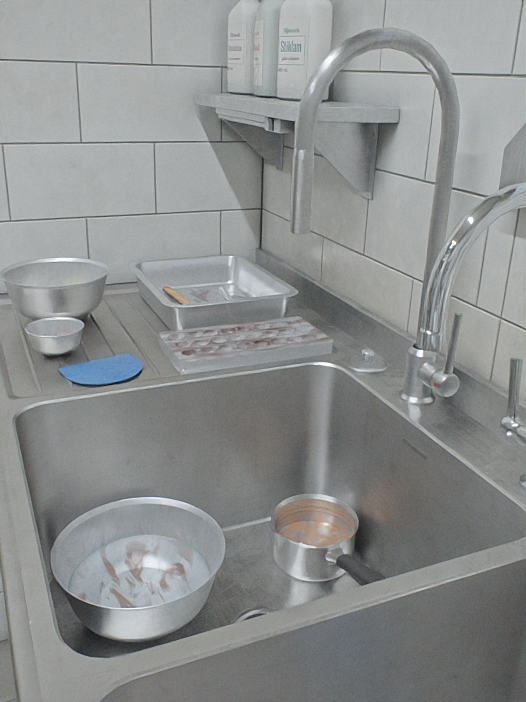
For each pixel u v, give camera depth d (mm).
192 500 1140
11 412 954
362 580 954
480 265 945
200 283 1537
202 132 1481
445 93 862
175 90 1428
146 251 1525
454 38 937
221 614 998
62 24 1303
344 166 1139
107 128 1401
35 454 997
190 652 572
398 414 995
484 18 881
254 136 1435
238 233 1598
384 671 669
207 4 1394
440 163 901
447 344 1032
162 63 1399
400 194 1094
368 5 1111
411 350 1001
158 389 1052
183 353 1130
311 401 1171
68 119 1366
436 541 937
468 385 977
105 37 1340
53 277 1390
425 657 688
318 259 1375
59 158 1385
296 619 610
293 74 1158
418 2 996
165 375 1099
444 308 646
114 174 1439
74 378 1068
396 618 652
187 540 1064
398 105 1071
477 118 915
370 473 1079
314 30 1115
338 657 637
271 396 1138
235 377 1099
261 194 1588
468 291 974
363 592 644
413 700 702
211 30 1415
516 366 829
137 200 1477
